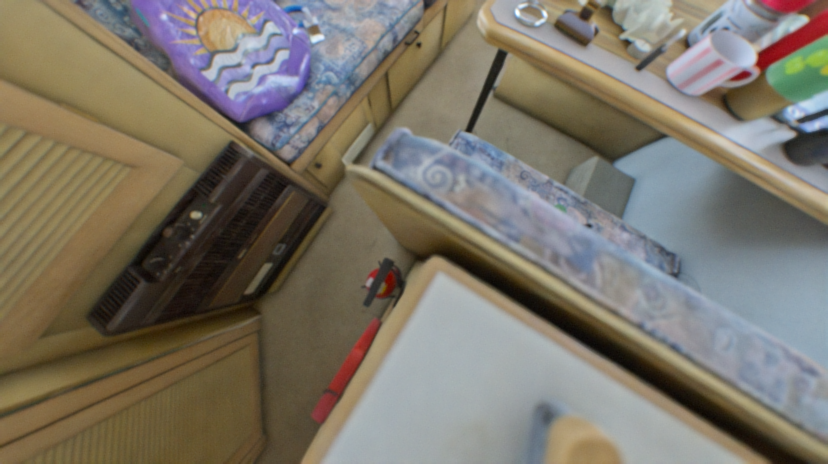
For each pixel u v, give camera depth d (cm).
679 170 68.2
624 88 32.5
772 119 31.2
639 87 32.3
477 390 13.6
